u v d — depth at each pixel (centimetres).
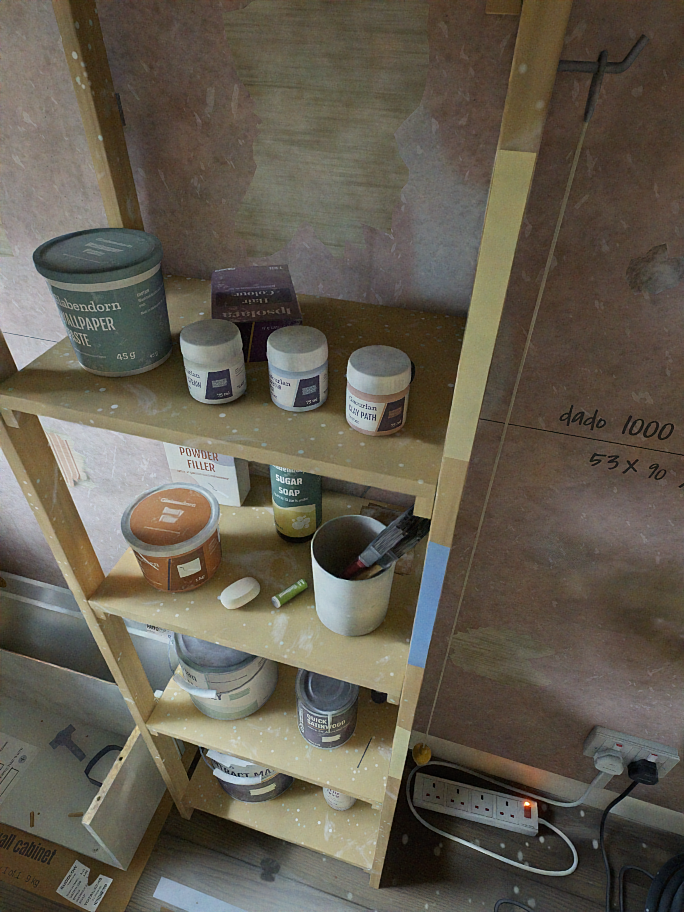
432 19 48.9
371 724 95.7
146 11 54.8
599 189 53.2
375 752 92.4
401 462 44.9
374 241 62.3
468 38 49.0
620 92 48.4
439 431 48.0
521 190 28.6
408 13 49.1
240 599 70.8
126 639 83.8
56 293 48.5
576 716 109.2
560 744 117.3
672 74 46.8
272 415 49.4
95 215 70.4
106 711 130.6
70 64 55.3
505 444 74.3
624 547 79.5
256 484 89.0
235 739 93.6
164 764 106.5
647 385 63.8
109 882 116.4
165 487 75.1
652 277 57.6
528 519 81.3
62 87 61.7
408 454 45.7
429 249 61.2
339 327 61.7
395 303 66.2
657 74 47.0
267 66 54.7
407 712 66.7
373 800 87.2
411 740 135.0
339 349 58.2
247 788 112.6
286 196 62.0
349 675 65.2
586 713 107.6
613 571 82.9
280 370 47.5
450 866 120.4
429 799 126.9
